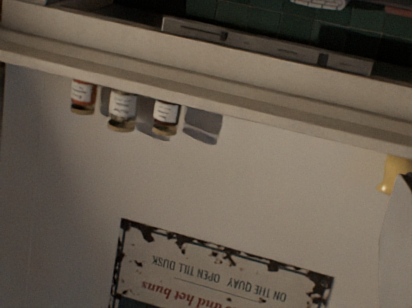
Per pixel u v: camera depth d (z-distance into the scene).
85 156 2.046
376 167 1.839
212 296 2.086
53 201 2.123
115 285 2.160
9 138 2.090
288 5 2.209
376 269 1.932
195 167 1.969
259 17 2.244
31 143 2.077
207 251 2.042
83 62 1.854
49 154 2.074
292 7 2.208
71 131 2.031
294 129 1.715
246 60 1.815
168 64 1.872
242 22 2.263
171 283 2.108
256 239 1.994
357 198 1.880
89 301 2.209
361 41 2.189
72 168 2.070
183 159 1.971
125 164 2.022
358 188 1.870
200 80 1.828
